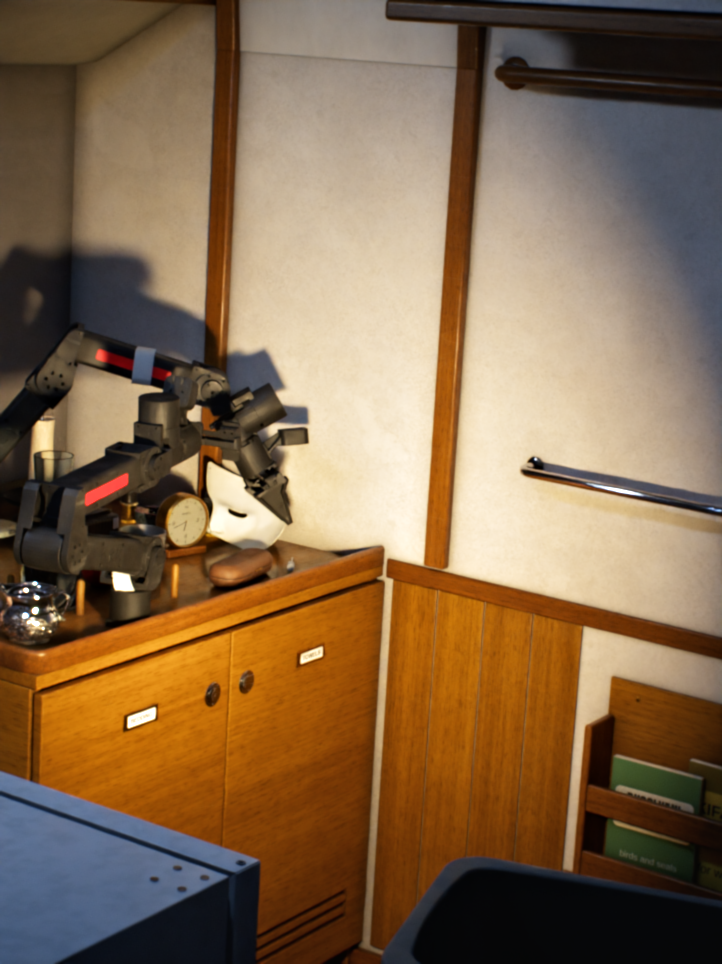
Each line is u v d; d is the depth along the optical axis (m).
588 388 3.220
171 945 1.933
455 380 3.339
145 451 2.998
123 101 3.684
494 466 3.342
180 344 3.691
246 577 3.309
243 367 3.615
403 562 3.469
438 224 3.336
